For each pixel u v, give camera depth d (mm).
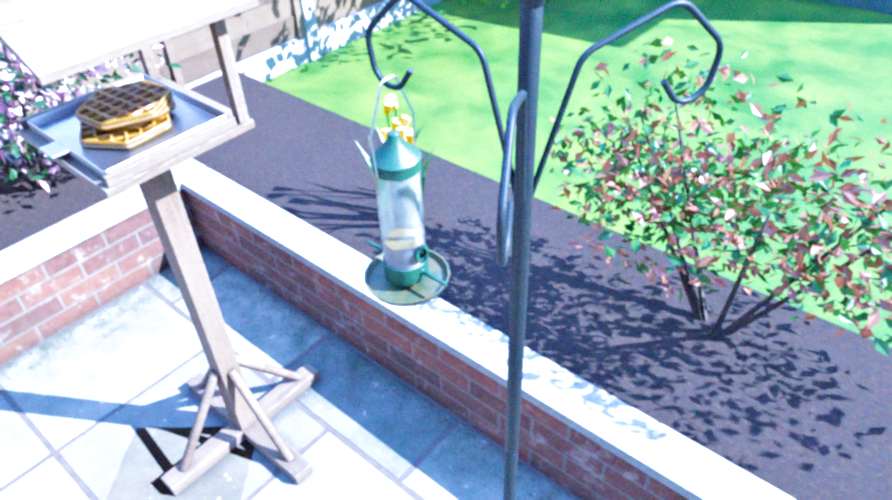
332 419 2151
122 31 1138
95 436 2136
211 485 1987
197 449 2037
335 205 2706
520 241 806
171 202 1558
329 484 1975
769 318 2142
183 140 1344
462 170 2867
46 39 1084
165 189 1533
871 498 1664
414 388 2237
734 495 1539
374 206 2691
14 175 2468
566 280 2314
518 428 1049
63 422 2183
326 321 2428
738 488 1552
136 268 2647
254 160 2993
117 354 2402
